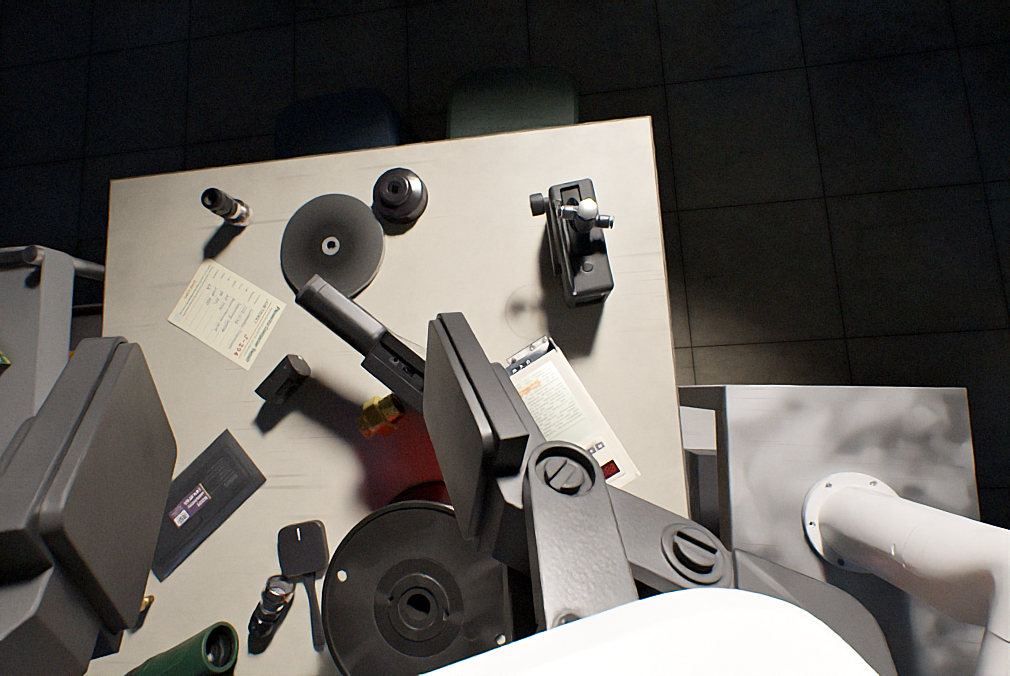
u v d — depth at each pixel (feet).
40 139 5.376
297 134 3.272
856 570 1.910
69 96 5.395
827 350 4.019
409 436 1.911
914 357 3.924
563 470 0.235
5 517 0.164
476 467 0.250
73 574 0.188
